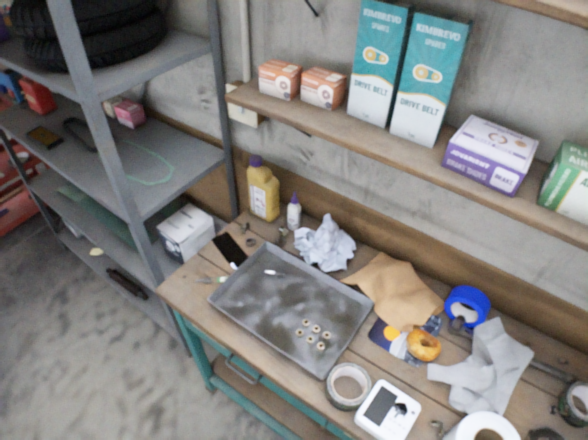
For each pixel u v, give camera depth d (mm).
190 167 1323
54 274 2135
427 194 1010
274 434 1572
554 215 643
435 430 838
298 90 923
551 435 802
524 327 1037
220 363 1622
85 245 2128
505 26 665
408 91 731
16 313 1928
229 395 1540
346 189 1181
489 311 1077
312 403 885
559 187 619
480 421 754
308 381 925
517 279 988
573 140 706
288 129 1176
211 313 1057
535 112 723
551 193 634
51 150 1390
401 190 1055
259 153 1328
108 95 872
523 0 472
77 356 1781
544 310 989
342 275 1165
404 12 652
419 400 891
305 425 1443
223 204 1686
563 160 596
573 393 882
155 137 1457
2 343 1792
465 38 611
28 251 2251
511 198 673
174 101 1446
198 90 1321
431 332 1026
